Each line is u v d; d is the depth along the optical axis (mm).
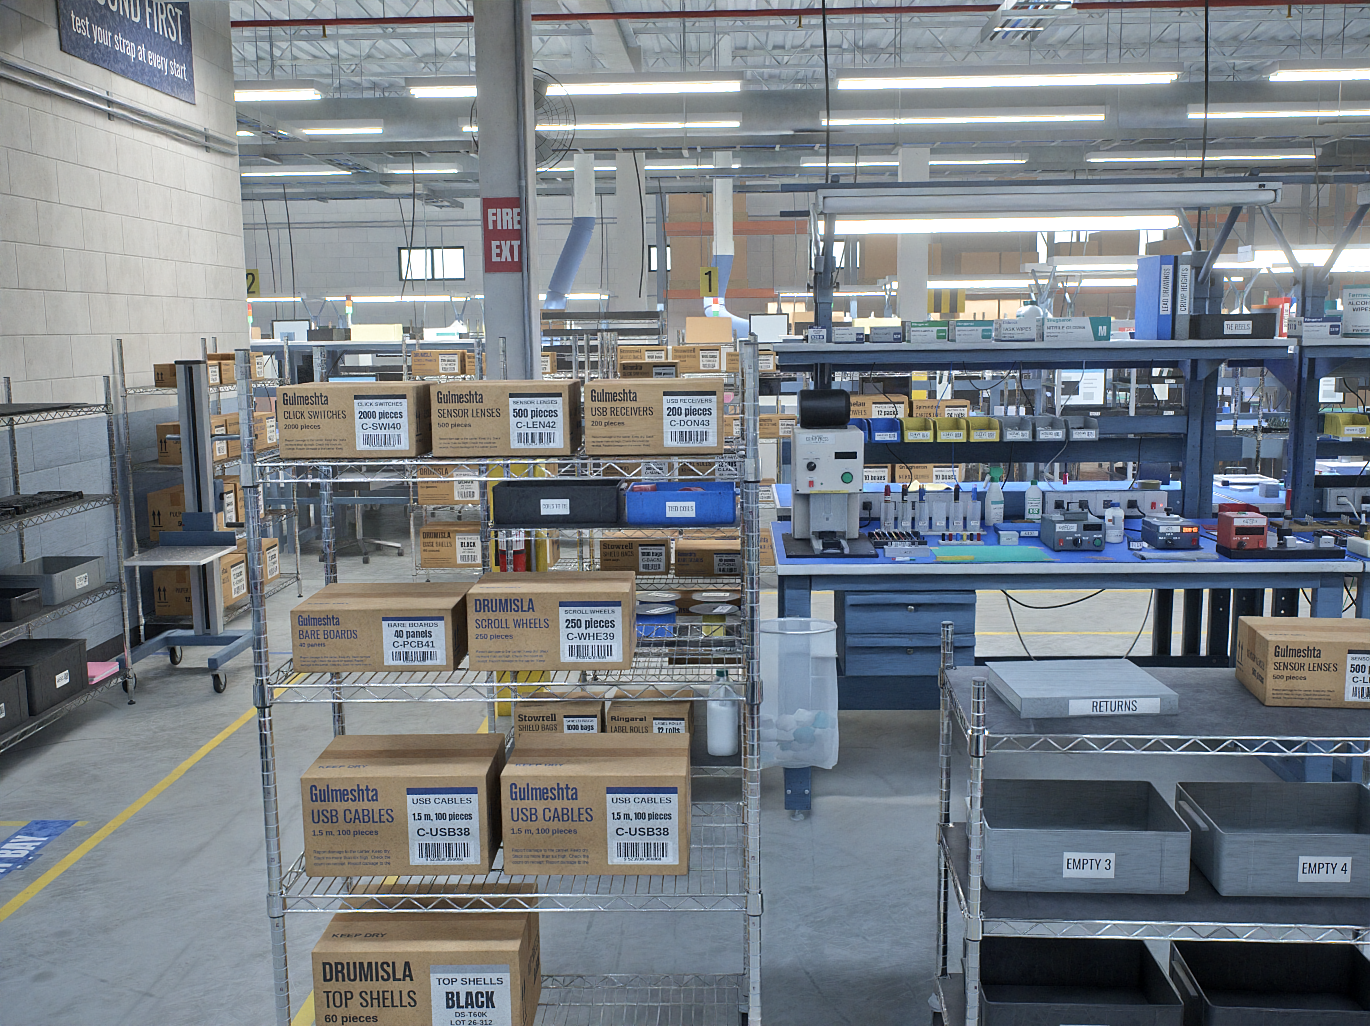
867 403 7737
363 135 11108
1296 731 2269
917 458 5005
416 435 2310
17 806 4444
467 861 2419
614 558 5574
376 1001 2460
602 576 2476
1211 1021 2448
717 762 4297
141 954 3375
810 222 5270
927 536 4554
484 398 2289
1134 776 4603
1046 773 4644
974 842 2311
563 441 2296
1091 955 2729
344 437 2303
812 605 7471
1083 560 4061
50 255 5906
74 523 6103
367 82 15277
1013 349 4488
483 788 2398
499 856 3974
